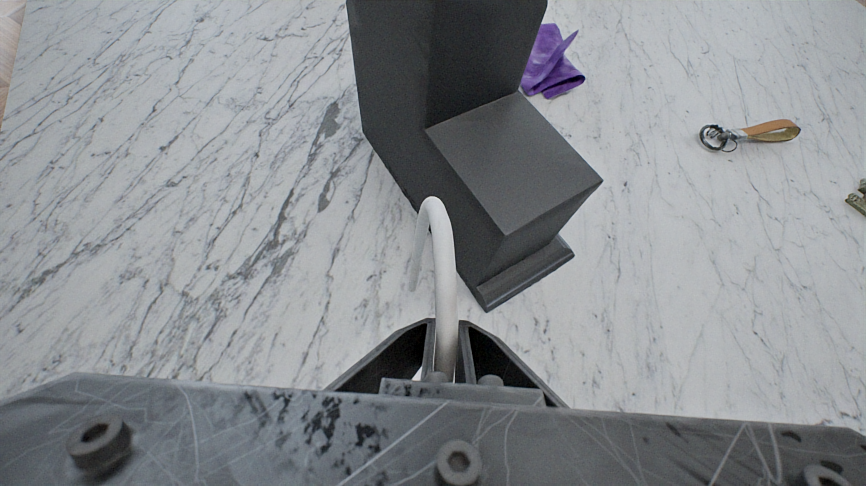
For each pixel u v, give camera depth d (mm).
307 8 483
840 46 592
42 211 315
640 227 379
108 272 298
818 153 464
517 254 290
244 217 334
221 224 328
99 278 295
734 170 432
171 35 431
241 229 328
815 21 621
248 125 383
